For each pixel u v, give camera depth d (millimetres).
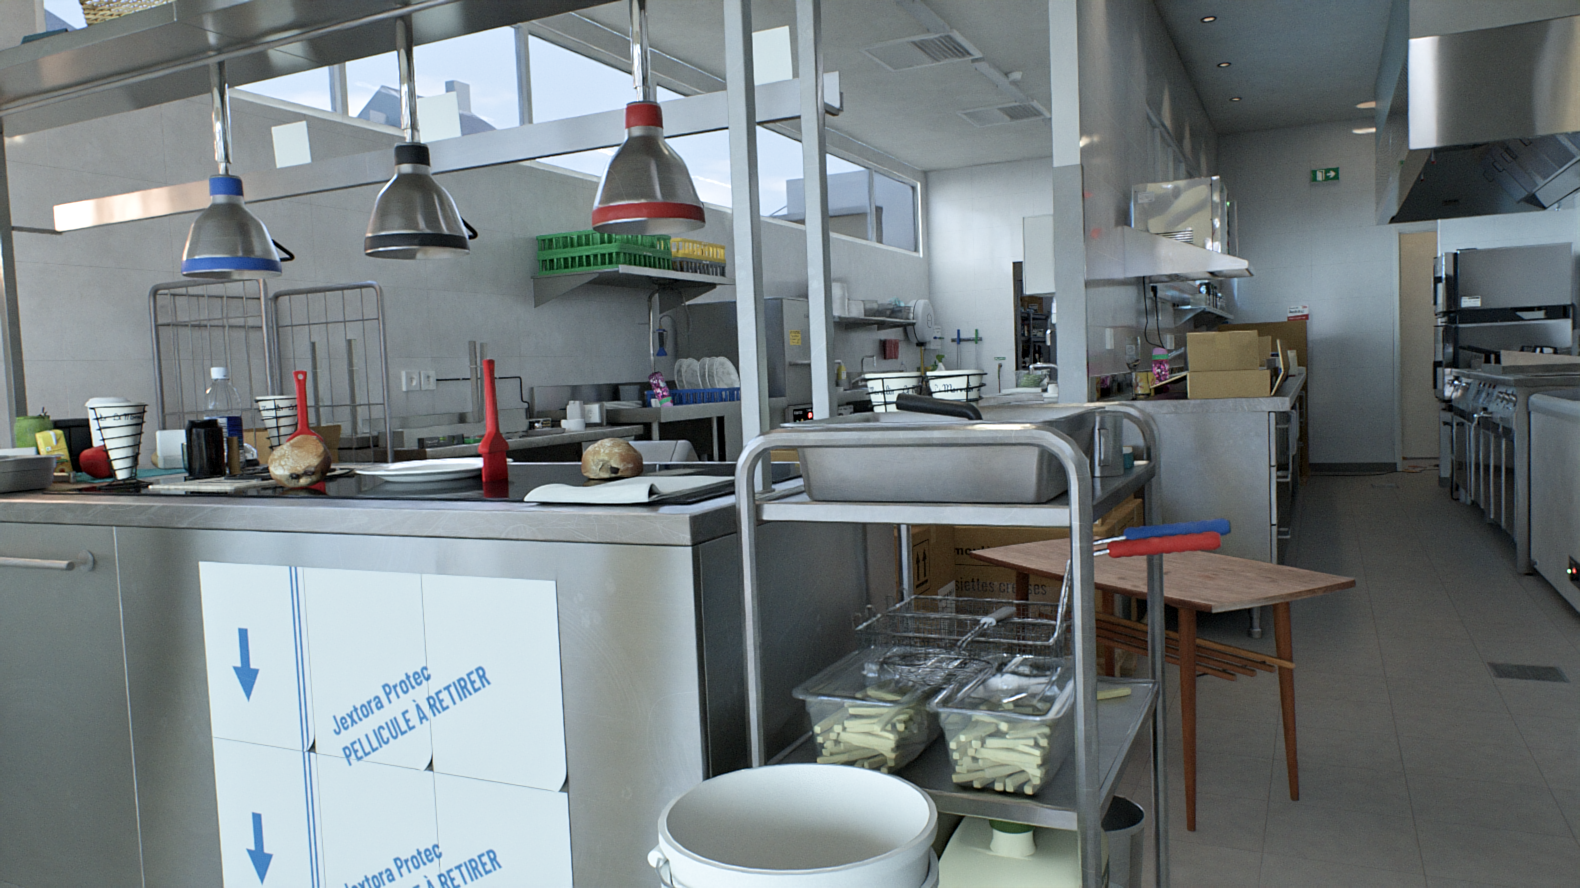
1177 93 7048
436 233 1871
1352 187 9413
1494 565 5281
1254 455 4049
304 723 1647
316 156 4333
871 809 1221
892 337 10145
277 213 4168
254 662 1685
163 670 1785
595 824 1424
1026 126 9114
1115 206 4851
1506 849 2320
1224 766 2855
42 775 1955
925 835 1053
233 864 1743
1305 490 8424
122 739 1846
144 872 1847
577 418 5094
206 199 2524
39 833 1972
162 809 1813
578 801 1433
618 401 5988
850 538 1776
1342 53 7283
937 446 1247
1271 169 9676
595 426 5230
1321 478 9166
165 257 3761
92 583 1849
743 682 1443
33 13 3383
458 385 5033
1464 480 6878
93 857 1907
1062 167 4170
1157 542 1498
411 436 4088
